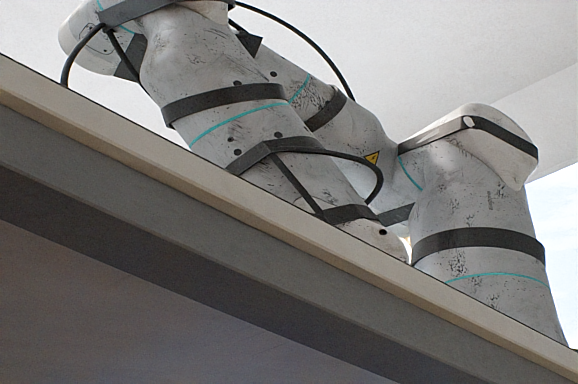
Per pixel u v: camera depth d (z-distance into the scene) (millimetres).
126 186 458
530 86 2090
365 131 987
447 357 575
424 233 899
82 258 545
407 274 583
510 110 2129
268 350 644
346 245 552
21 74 437
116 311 599
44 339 635
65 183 428
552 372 668
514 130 1007
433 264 860
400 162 1011
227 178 507
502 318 640
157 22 838
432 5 1893
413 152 1000
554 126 2096
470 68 2047
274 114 815
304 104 960
